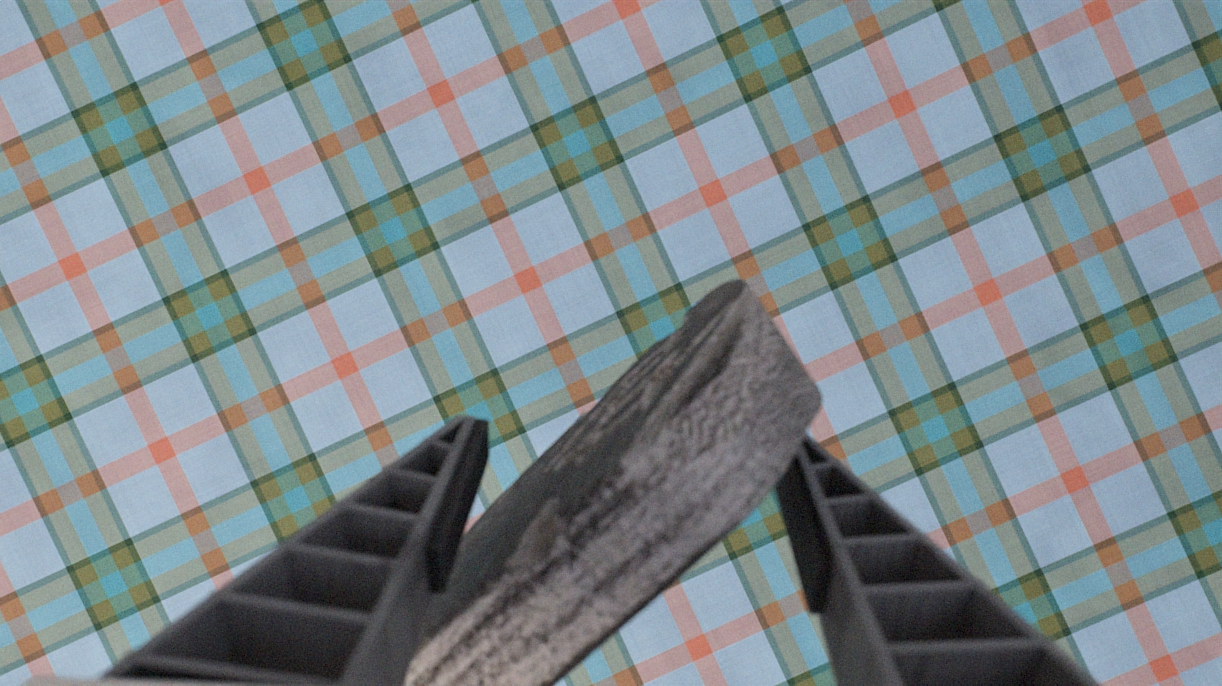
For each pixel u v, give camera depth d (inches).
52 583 19.15
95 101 18.84
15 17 18.83
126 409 19.02
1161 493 18.62
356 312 18.86
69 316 18.98
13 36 18.84
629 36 18.58
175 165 18.85
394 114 18.72
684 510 3.66
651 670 18.94
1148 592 18.68
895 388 18.67
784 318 18.68
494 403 18.85
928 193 18.54
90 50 18.82
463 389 18.86
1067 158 18.47
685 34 18.55
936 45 18.46
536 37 18.62
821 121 18.55
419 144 18.73
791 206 18.61
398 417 18.90
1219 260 18.46
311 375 18.92
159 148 18.85
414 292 18.82
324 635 3.21
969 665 3.20
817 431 18.73
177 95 18.81
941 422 18.67
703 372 4.00
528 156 18.69
